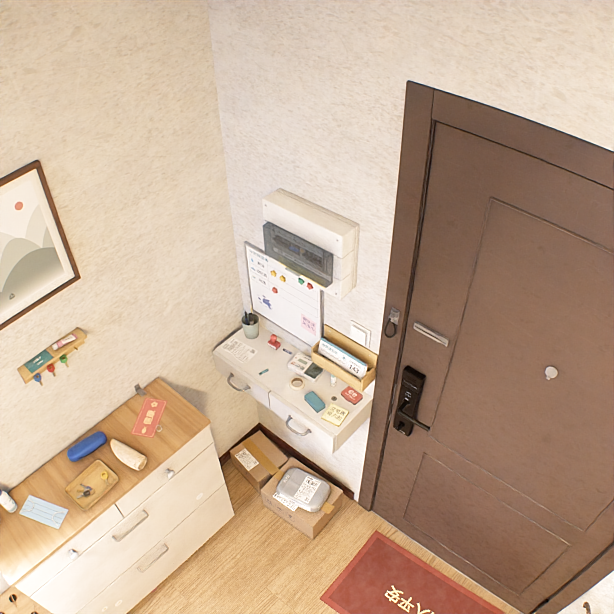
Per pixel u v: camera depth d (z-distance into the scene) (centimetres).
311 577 241.4
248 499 272.5
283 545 253.8
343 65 130.0
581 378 131.6
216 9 147.3
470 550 219.7
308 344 213.7
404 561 244.1
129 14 131.5
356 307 182.1
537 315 131.7
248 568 245.5
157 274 187.7
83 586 182.8
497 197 121.5
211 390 247.6
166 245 184.6
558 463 154.0
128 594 211.9
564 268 118.8
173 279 195.1
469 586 233.1
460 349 158.4
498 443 169.1
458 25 103.5
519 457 165.4
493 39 100.1
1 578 190.8
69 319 166.0
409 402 186.3
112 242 165.8
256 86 155.3
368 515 263.7
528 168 111.7
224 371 227.1
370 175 145.4
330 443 196.7
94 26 125.8
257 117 162.8
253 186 183.9
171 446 188.6
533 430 154.5
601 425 134.4
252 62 150.6
